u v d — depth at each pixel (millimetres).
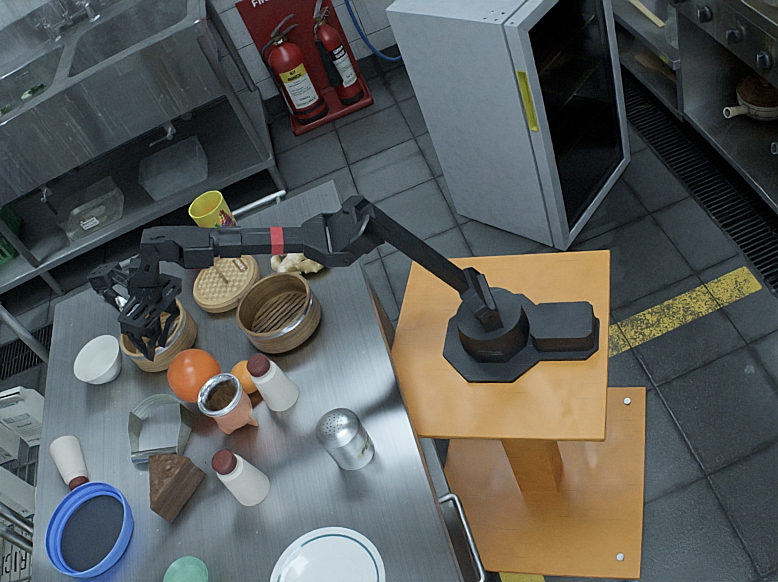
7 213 3203
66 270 3193
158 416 1305
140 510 1174
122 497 1162
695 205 2234
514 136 2013
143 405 1286
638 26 2306
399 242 1125
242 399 1169
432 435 1278
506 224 2388
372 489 1065
